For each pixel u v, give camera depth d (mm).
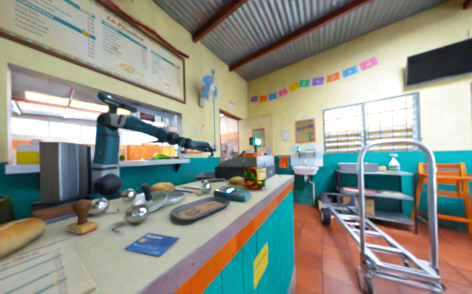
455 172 1709
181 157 1929
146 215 350
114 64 1285
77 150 653
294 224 2044
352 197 1983
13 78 2923
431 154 902
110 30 1267
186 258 228
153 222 354
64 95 3791
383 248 1114
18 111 4500
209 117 2368
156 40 1613
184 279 224
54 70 996
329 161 2581
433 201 901
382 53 2156
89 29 1151
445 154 1825
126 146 7477
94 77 1172
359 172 1058
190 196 583
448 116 1808
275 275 675
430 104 1892
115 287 176
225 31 2077
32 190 908
